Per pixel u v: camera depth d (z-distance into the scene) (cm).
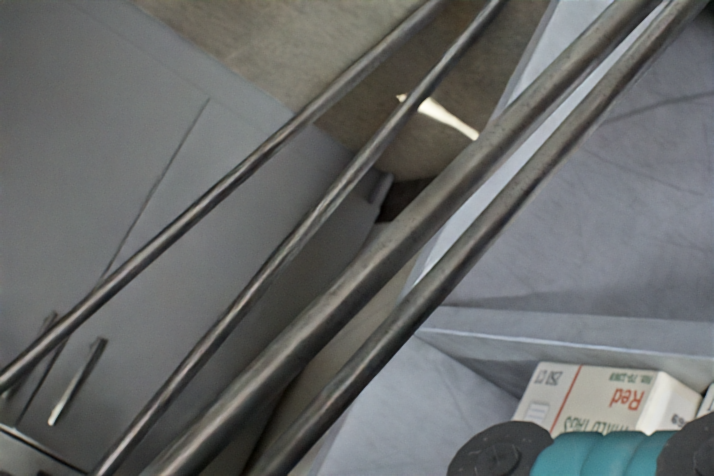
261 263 217.4
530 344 67.9
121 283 38.6
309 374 218.2
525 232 89.2
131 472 204.2
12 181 197.8
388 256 17.9
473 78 169.7
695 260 96.5
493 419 87.0
